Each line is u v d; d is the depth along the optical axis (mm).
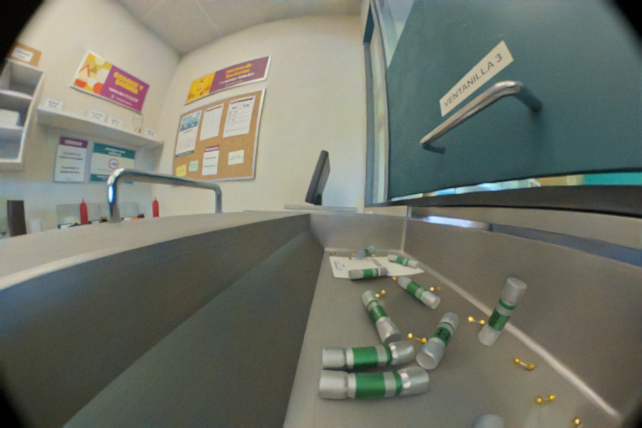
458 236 143
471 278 116
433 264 188
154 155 767
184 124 713
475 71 70
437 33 87
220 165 763
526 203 66
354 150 741
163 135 737
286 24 560
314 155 754
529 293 52
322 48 617
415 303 119
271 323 70
